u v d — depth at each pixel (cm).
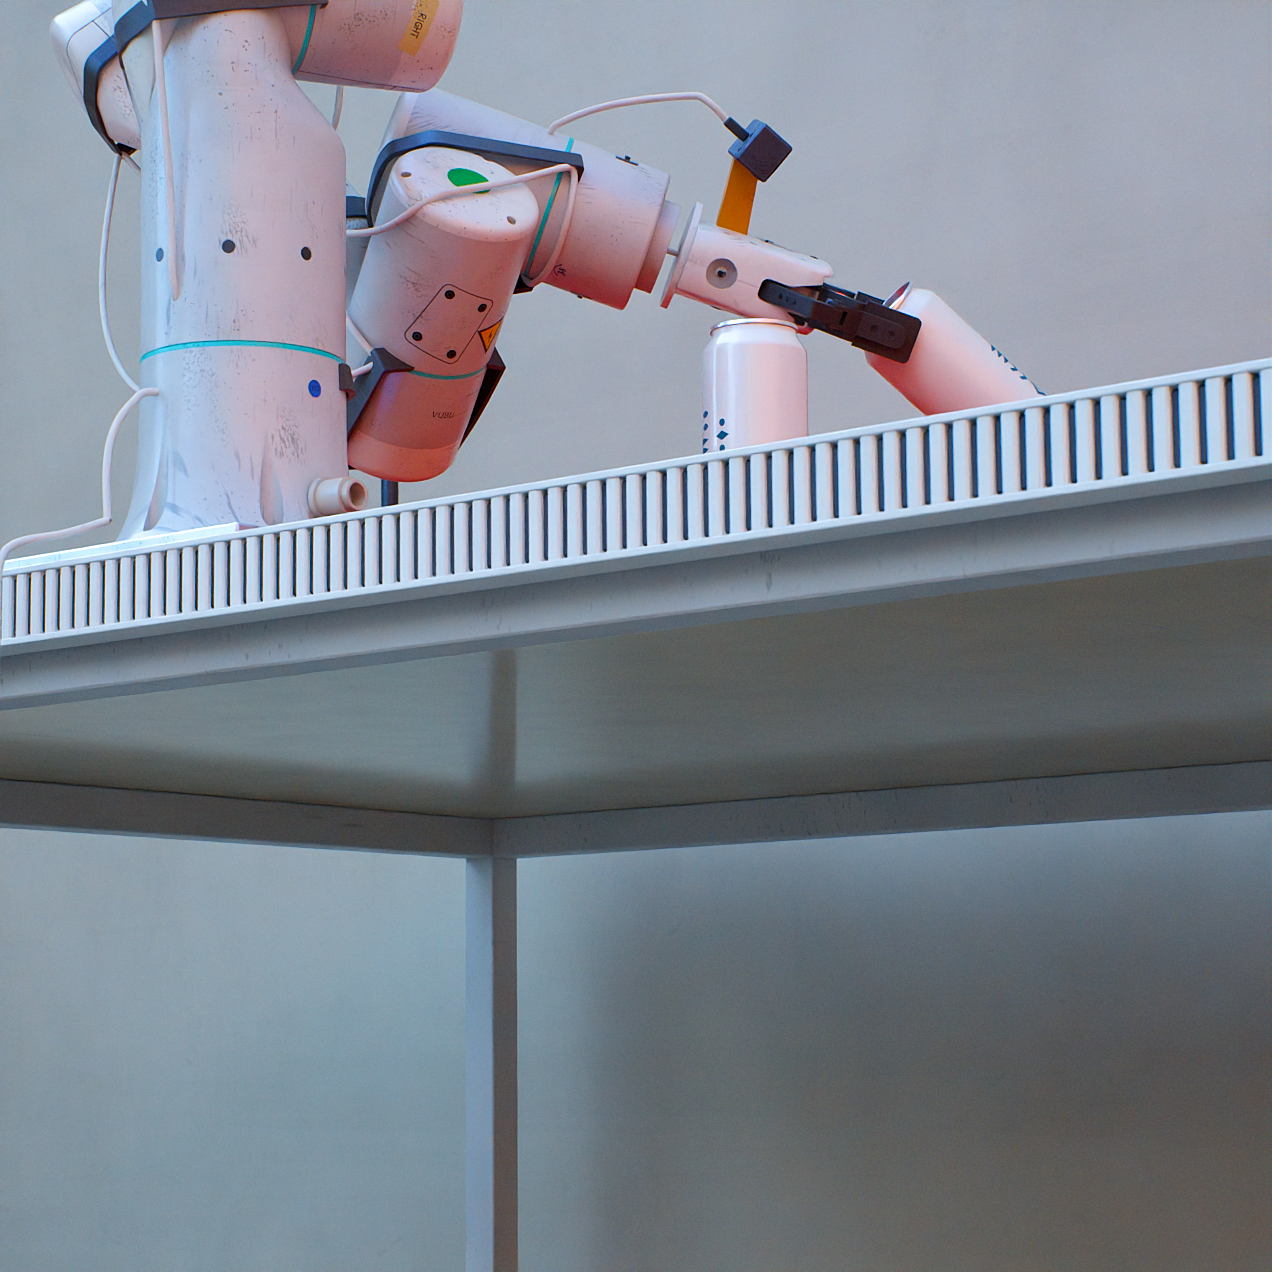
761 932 320.9
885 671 205.7
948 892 306.7
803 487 142.3
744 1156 319.5
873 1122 309.8
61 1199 385.4
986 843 304.5
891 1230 307.2
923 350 209.9
